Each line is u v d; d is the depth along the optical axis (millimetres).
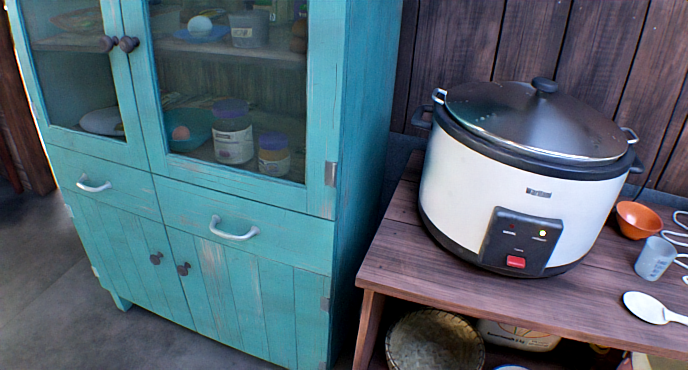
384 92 867
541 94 610
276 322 963
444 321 1073
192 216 862
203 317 1095
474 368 949
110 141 846
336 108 599
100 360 1183
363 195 901
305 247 780
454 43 859
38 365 1124
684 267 643
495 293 610
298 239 775
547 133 530
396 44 880
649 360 766
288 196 726
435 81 923
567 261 597
